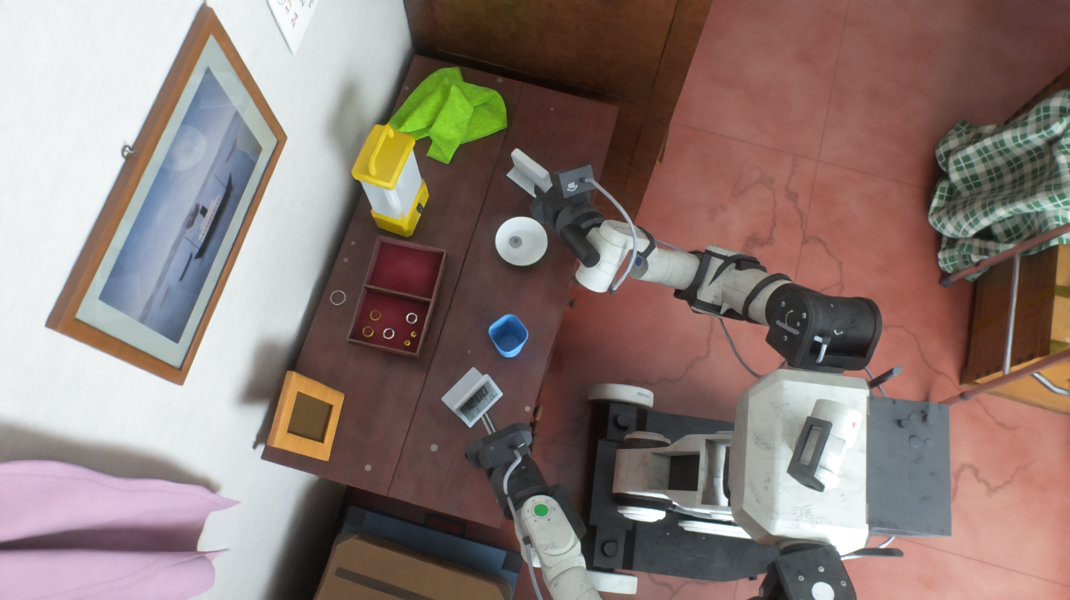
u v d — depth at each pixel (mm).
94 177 840
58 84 752
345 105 1496
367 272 1522
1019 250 2238
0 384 785
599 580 2145
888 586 2352
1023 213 2365
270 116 1168
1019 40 2942
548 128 1707
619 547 2159
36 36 710
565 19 1552
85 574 860
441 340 1560
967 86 2876
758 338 2568
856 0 2973
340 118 1488
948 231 2578
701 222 2684
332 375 1533
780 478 1176
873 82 2869
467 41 1715
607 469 2241
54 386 869
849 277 2641
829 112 2826
